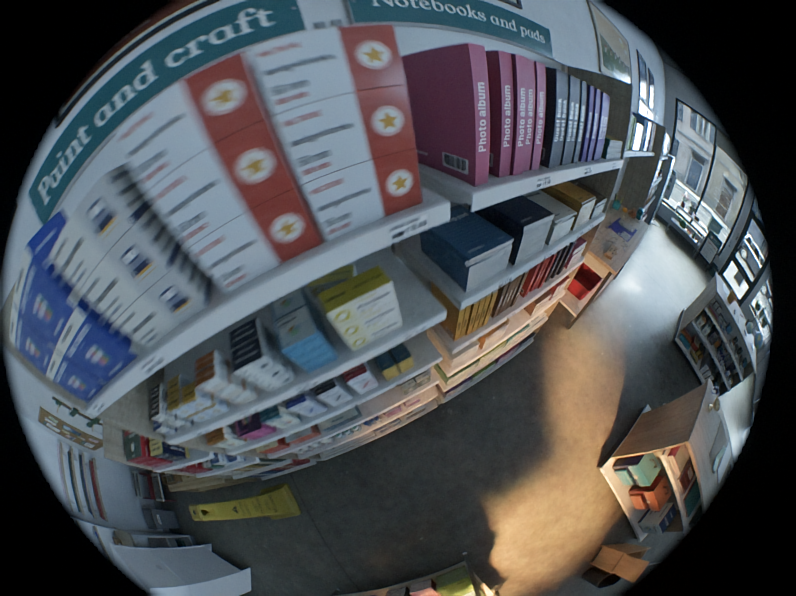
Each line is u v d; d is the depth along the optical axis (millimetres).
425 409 1523
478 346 999
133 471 991
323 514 1227
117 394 225
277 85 131
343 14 195
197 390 395
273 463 1105
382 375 788
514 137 290
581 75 339
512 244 563
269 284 278
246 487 1373
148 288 198
